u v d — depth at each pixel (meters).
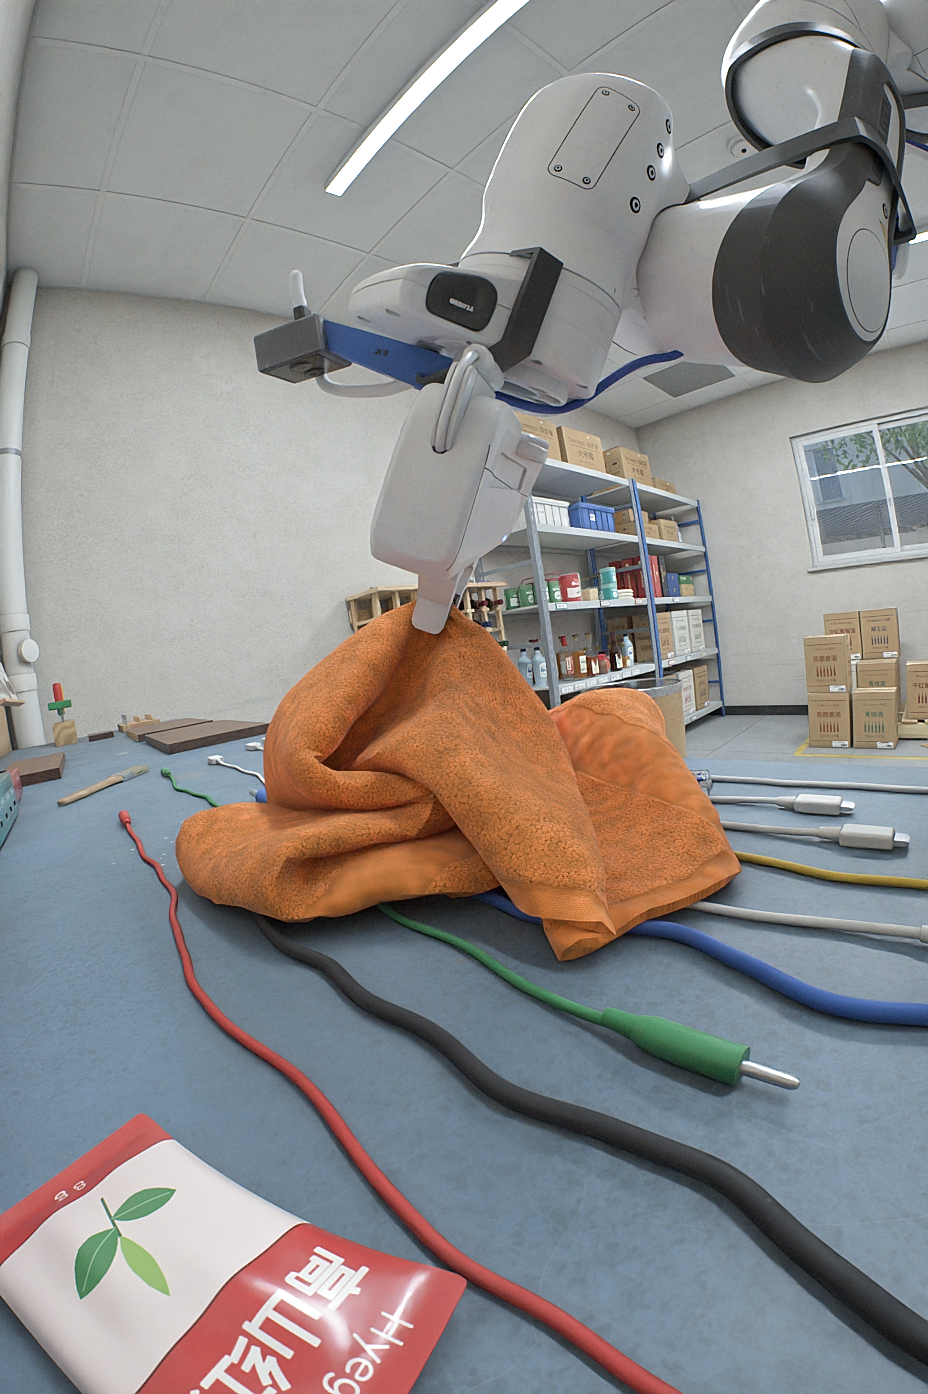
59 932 0.196
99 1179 0.064
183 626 2.028
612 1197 0.071
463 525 0.185
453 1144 0.090
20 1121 0.085
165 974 0.165
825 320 0.162
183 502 2.011
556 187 0.170
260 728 0.915
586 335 0.206
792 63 0.142
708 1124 0.083
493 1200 0.075
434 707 0.239
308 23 0.740
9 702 0.938
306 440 2.393
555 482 3.303
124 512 1.845
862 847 0.180
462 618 0.297
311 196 1.490
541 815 0.185
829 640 2.769
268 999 0.150
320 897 0.192
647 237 0.201
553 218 0.178
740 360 0.216
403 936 0.186
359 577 2.601
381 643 0.274
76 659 1.737
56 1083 0.102
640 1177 0.074
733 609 4.207
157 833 0.353
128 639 1.876
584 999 0.135
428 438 0.177
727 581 4.201
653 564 3.666
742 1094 0.088
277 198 1.459
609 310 0.206
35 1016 0.132
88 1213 0.054
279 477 2.306
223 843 0.235
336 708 0.244
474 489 0.181
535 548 2.717
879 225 0.144
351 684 0.256
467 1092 0.106
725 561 4.178
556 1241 0.064
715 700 4.479
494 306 0.187
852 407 3.074
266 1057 0.118
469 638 0.287
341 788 0.222
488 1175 0.081
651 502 4.096
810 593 3.673
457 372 0.160
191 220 1.445
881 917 0.133
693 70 0.938
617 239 0.187
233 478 2.157
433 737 0.217
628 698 0.311
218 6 0.609
